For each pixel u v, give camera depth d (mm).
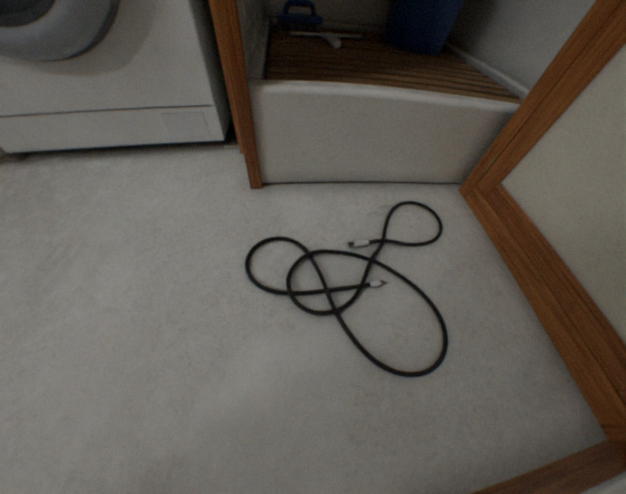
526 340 353
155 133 510
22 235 380
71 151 539
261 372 299
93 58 366
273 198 491
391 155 483
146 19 338
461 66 638
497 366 326
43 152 529
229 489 224
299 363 311
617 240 269
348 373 308
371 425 273
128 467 223
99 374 272
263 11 707
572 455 258
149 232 412
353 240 444
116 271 360
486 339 350
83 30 308
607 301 282
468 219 512
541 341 354
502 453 260
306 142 433
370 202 511
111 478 216
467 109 404
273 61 473
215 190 491
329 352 323
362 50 607
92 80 394
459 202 545
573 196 319
